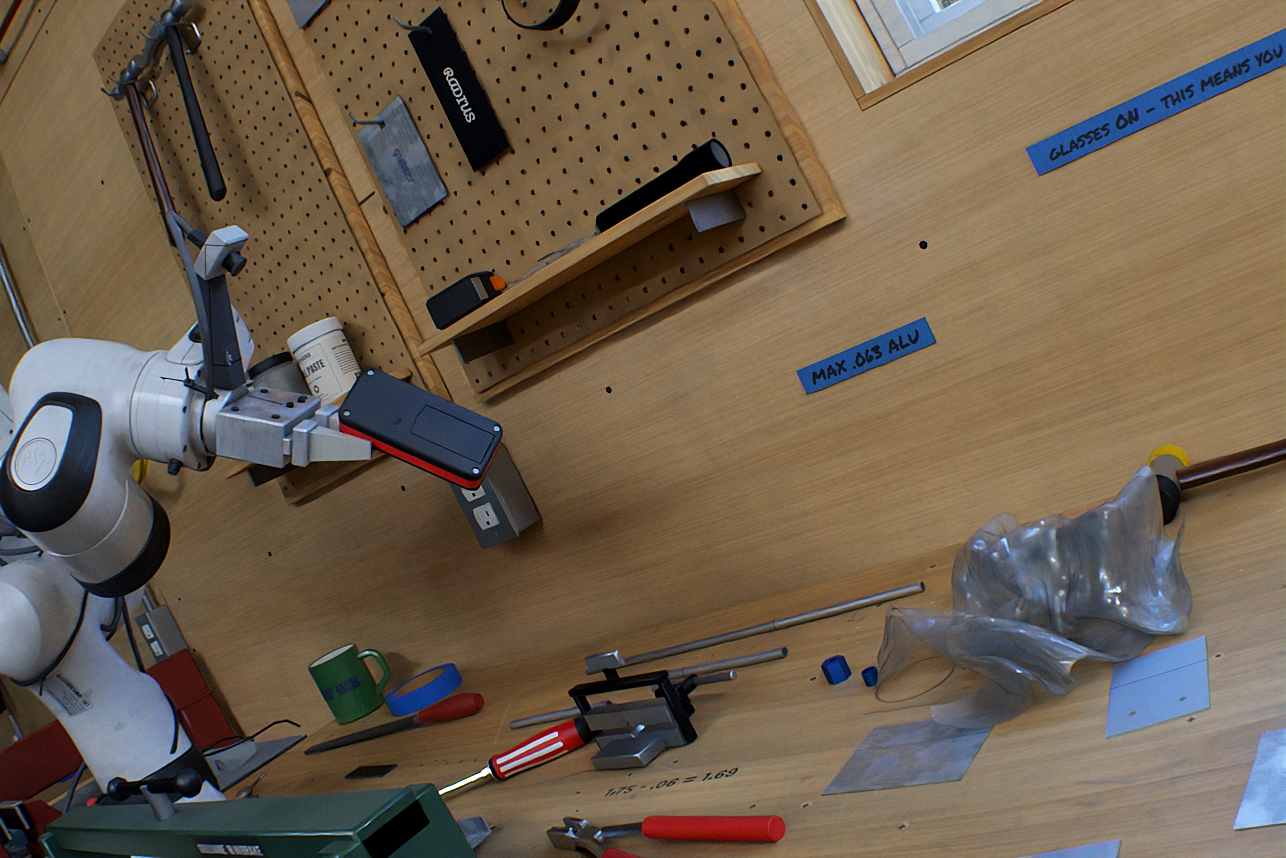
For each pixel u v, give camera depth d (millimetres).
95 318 1812
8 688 2959
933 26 981
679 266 1056
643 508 1217
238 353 771
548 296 1162
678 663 1050
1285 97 706
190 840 548
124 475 767
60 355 758
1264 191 742
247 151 1374
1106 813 455
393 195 1233
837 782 633
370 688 1500
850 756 662
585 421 1222
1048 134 832
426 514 1437
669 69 986
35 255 1891
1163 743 484
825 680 815
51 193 1781
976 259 906
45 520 697
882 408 1008
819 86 933
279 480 1575
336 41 1215
